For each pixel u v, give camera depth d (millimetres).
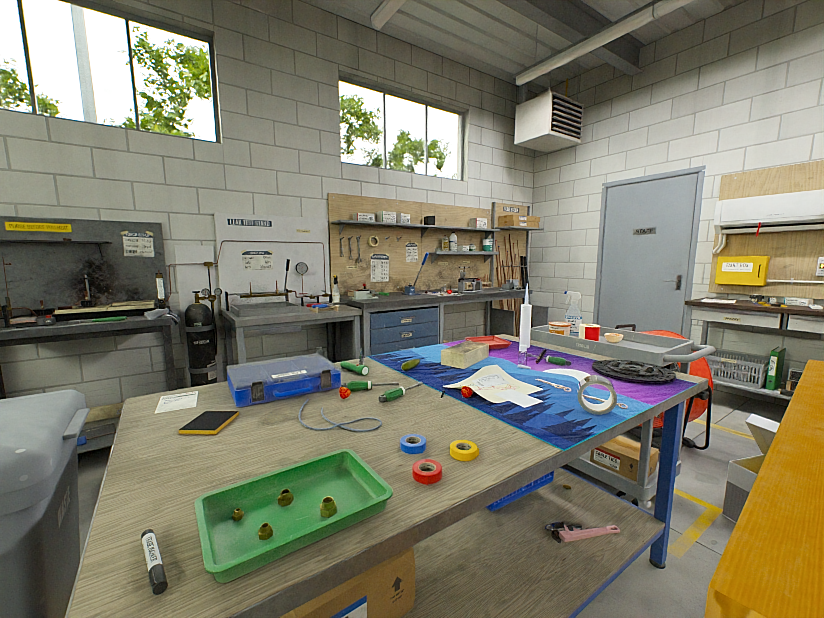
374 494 687
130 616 461
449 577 1195
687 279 3569
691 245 3518
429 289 4123
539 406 1105
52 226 2348
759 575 305
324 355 3529
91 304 2243
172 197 2705
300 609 880
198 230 2822
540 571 1217
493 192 4535
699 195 3430
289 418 1033
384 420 1018
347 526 608
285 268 3195
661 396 1181
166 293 2734
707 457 2289
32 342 1898
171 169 2681
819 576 304
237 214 2933
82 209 2435
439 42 3672
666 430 1407
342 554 556
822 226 2680
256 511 646
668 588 1383
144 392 2749
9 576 714
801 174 2839
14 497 690
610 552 1294
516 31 3468
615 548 1312
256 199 3027
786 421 591
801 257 2876
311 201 3284
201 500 629
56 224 2357
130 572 526
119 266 2561
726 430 2646
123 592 494
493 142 4438
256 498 681
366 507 611
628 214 3978
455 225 4226
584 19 3188
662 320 3790
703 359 2273
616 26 2769
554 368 1486
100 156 2455
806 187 2823
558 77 4346
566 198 4551
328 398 1180
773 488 420
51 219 2342
